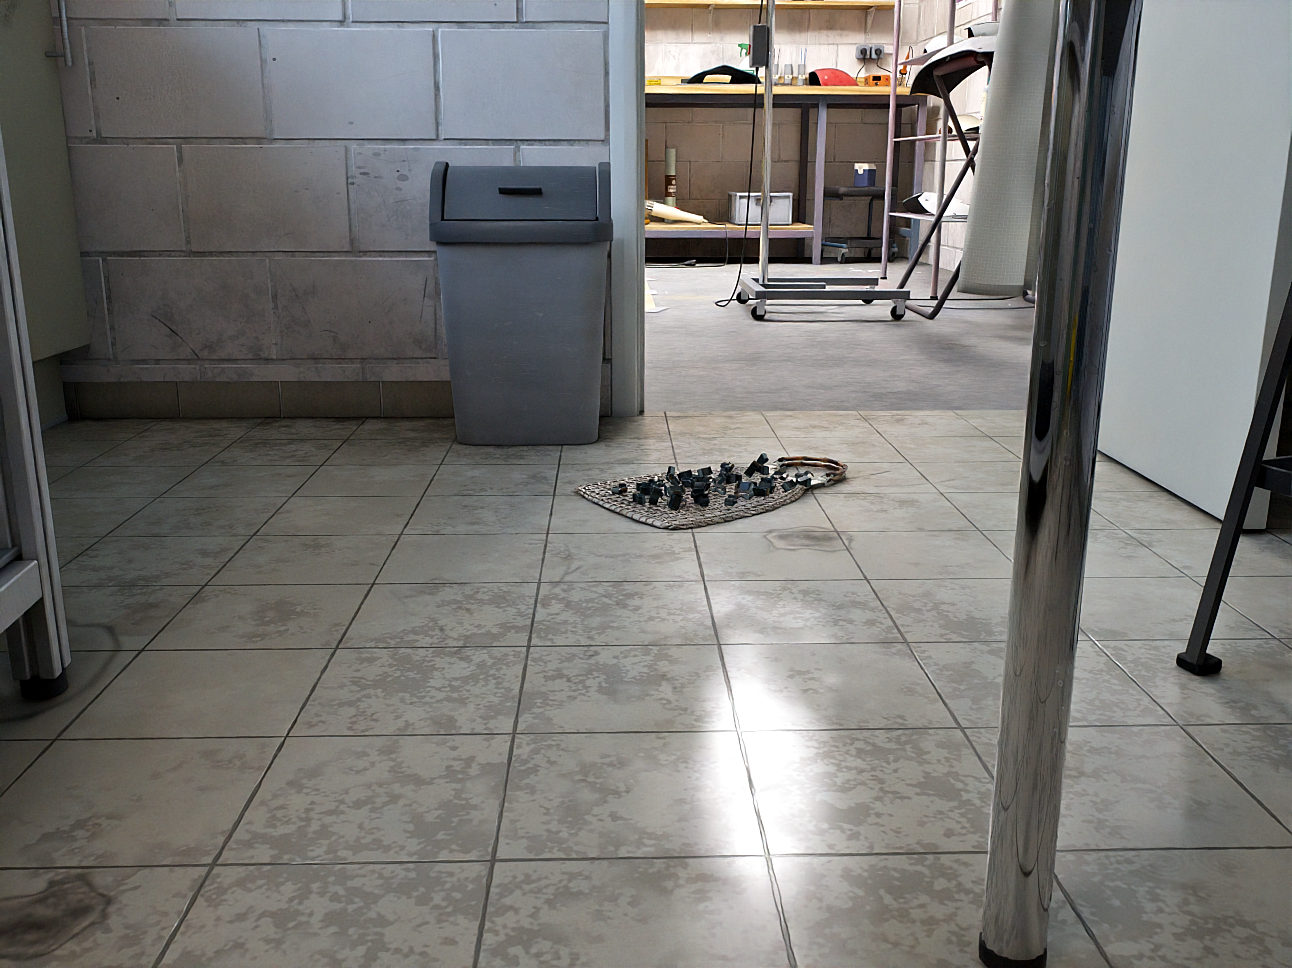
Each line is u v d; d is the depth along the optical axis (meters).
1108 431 2.053
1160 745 1.035
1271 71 1.542
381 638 1.265
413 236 2.303
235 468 1.981
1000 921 0.732
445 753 1.017
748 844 0.881
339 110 2.239
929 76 4.386
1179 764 1.002
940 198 4.527
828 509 1.753
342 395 2.371
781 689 1.144
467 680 1.162
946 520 1.699
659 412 2.451
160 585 1.424
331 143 2.259
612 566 1.497
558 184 2.063
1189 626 1.306
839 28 6.575
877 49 6.543
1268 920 0.793
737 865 0.854
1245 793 0.955
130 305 2.319
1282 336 1.088
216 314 2.329
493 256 2.045
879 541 1.602
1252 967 0.746
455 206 2.041
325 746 1.028
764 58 3.952
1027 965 0.733
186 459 2.042
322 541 1.594
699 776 0.979
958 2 5.789
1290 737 1.050
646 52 6.573
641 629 1.292
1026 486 0.669
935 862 0.859
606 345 2.371
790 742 1.038
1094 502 1.794
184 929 0.780
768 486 1.792
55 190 2.181
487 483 1.892
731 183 6.770
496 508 1.752
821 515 1.722
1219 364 1.678
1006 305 4.427
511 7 2.203
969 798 0.946
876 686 1.151
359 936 0.774
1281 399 1.588
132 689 1.139
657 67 6.595
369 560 1.517
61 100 2.207
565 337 2.093
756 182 6.773
